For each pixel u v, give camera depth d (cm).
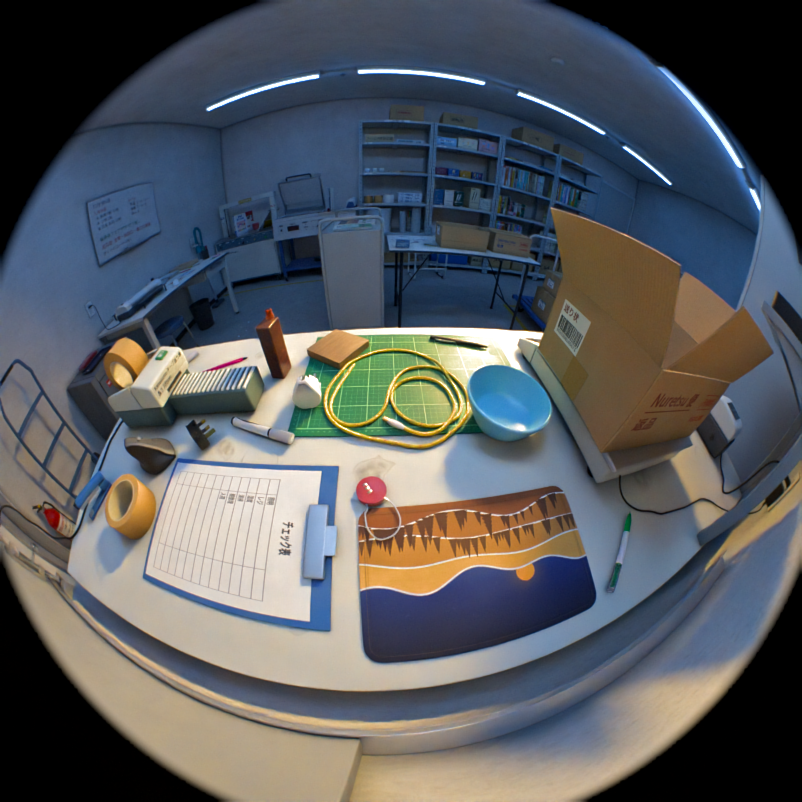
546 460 39.3
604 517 31.6
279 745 6.1
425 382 50.7
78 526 19.7
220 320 238.1
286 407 45.6
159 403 35.5
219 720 6.4
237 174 219.6
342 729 10.4
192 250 206.2
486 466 38.7
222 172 208.2
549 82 70.6
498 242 169.5
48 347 48.4
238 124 157.7
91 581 14.6
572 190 236.6
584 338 34.2
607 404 30.0
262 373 52.1
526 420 43.0
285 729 8.9
